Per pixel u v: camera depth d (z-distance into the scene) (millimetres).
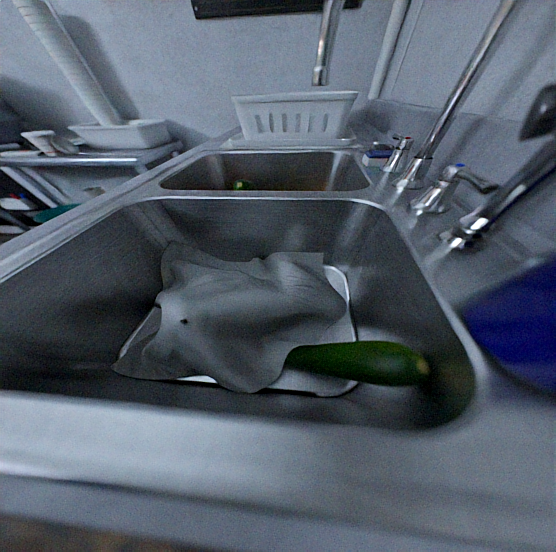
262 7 649
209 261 449
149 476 87
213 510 81
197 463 90
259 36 712
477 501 79
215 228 378
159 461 90
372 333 265
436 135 262
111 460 91
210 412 108
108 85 868
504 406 103
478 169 283
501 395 107
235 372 221
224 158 568
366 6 639
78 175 1283
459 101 230
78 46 771
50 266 223
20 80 878
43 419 104
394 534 76
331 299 315
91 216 278
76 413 106
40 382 166
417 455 90
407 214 259
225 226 371
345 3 629
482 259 189
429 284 171
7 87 904
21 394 115
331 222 342
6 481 89
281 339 315
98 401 112
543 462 88
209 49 750
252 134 577
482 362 120
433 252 199
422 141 427
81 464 90
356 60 744
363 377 168
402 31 624
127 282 319
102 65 813
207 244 420
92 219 272
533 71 242
